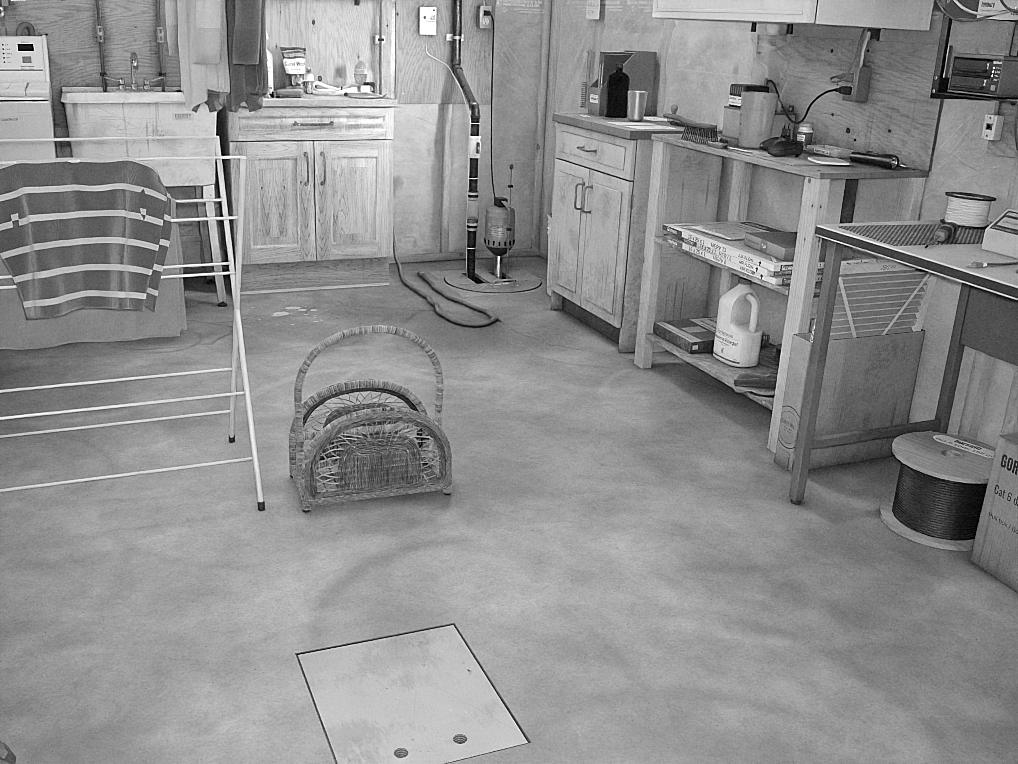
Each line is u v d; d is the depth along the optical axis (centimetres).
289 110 421.6
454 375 356.3
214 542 238.3
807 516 263.1
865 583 231.7
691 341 344.0
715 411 332.8
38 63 398.0
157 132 393.0
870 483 283.9
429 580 226.2
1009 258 217.7
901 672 199.4
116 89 428.0
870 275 272.5
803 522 259.8
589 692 190.3
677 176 371.0
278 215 434.9
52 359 355.9
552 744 176.0
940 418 280.9
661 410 331.8
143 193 221.1
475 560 235.4
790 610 219.8
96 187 215.1
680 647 205.3
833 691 192.9
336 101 425.3
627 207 367.6
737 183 363.0
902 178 288.8
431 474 278.7
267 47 453.0
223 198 259.9
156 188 220.6
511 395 339.6
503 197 487.0
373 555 235.7
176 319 263.6
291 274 452.5
